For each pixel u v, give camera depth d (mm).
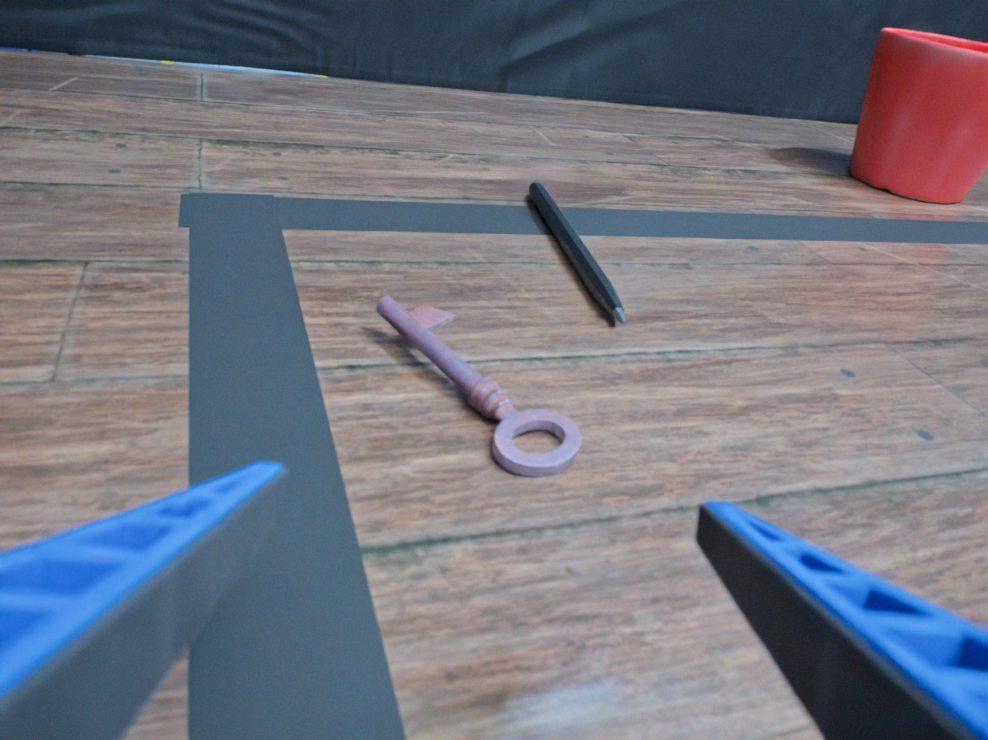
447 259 299
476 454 196
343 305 253
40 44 477
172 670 131
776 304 311
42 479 165
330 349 228
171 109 414
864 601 81
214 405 196
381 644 142
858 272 360
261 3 507
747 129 611
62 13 472
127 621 62
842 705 68
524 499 183
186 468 175
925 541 193
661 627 156
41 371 197
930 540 194
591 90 611
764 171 501
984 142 465
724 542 102
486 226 336
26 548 70
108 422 184
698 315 290
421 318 233
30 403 186
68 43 482
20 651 51
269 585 149
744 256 354
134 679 65
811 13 633
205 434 185
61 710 53
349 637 142
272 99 465
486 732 130
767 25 629
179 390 199
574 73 597
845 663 68
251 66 527
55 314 222
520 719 133
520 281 292
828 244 389
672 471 202
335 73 543
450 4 538
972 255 411
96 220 280
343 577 154
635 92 628
